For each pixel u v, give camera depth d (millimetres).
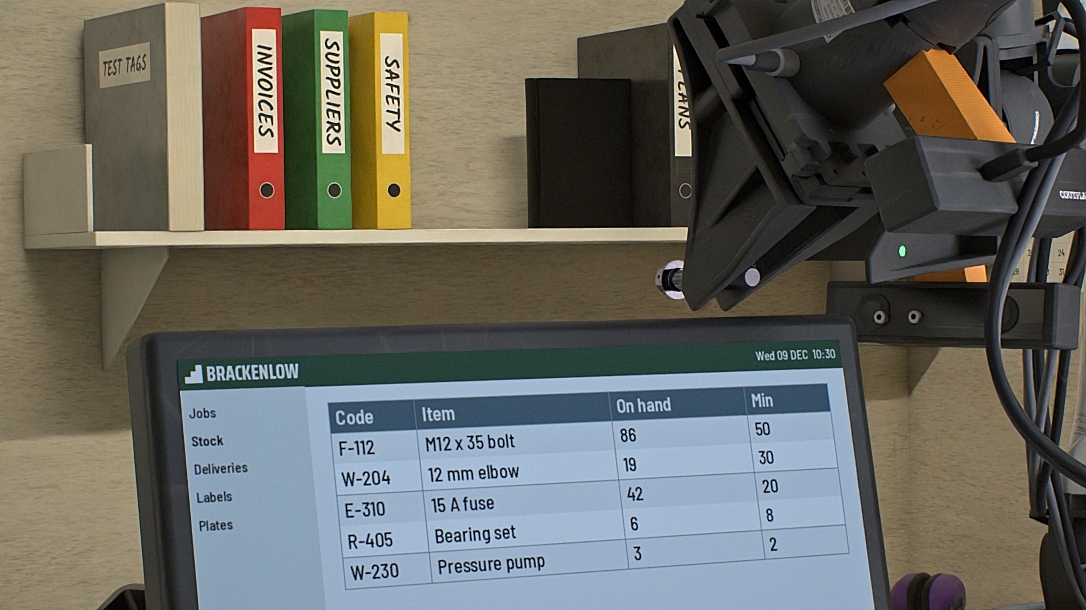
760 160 1082
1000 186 1033
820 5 1072
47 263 3974
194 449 988
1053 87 1342
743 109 1095
